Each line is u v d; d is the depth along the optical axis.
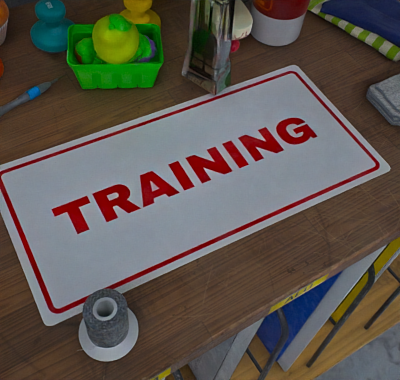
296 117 0.666
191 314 0.505
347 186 0.608
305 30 0.769
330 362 1.308
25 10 0.752
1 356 0.472
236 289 0.523
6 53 0.698
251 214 0.576
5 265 0.522
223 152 0.625
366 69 0.728
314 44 0.752
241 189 0.595
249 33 0.693
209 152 0.623
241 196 0.589
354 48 0.752
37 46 0.701
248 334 0.945
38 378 0.463
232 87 0.690
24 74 0.678
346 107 0.683
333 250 0.557
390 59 0.743
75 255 0.533
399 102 0.667
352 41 0.761
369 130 0.662
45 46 0.694
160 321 0.499
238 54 0.729
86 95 0.664
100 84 0.663
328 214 0.583
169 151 0.620
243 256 0.546
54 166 0.596
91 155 0.609
